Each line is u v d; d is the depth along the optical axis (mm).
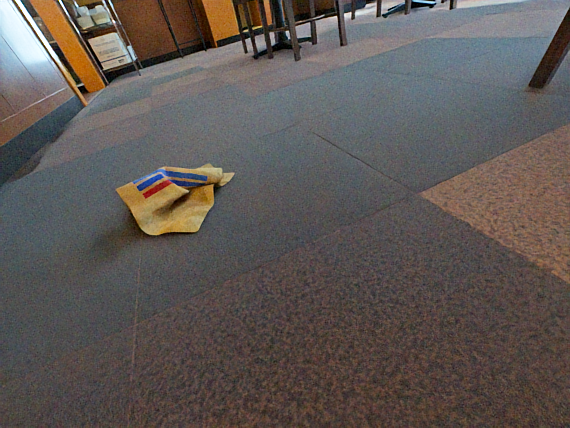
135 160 891
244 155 725
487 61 877
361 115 760
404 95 806
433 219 395
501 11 1447
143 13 3733
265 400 261
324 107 882
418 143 572
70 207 715
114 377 314
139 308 388
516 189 404
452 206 407
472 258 331
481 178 441
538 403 216
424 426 221
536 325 259
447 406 227
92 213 658
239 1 2125
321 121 792
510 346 251
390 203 443
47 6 2520
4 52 1406
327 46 1831
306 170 589
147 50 3973
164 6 3776
